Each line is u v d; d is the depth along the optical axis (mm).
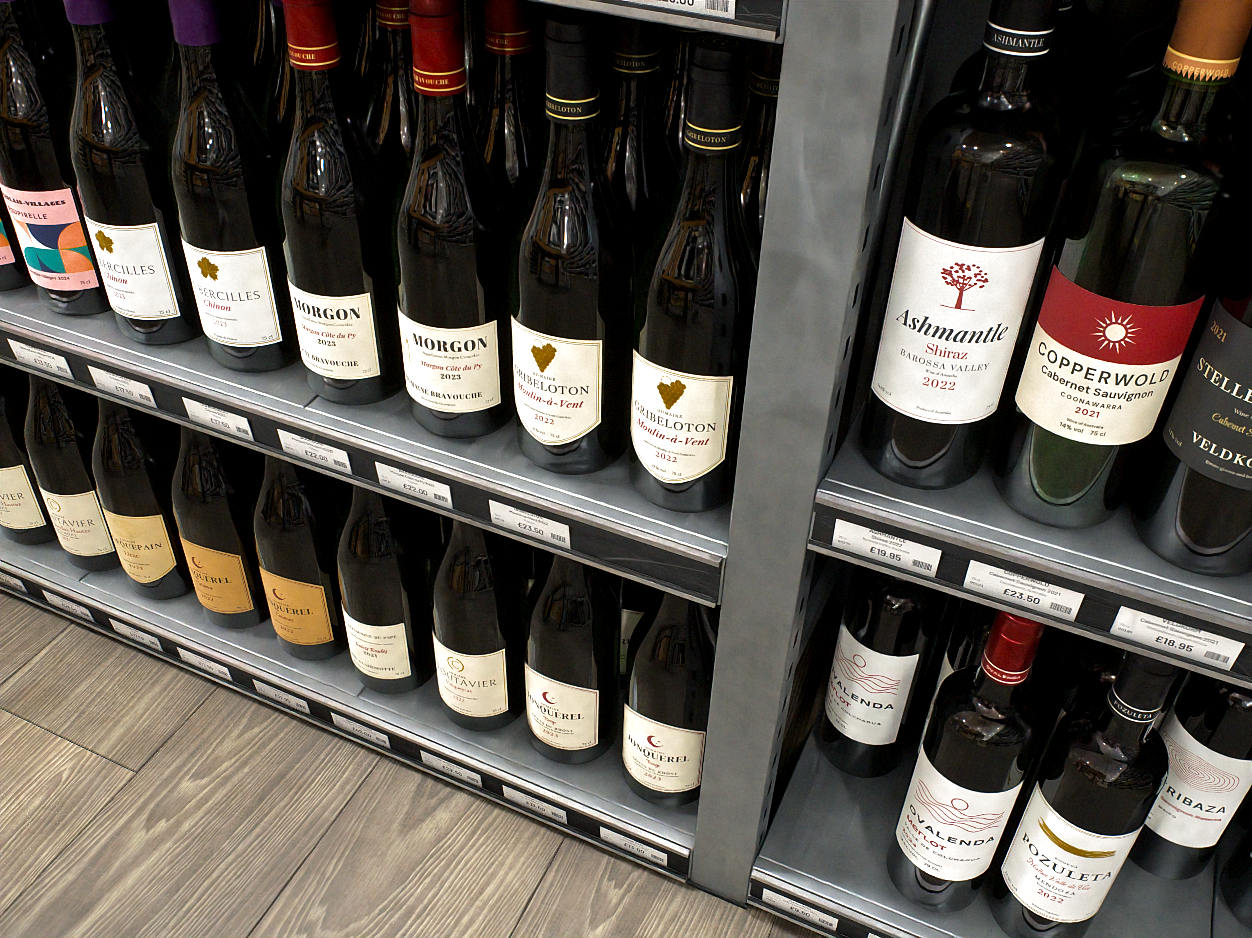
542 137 768
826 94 520
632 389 721
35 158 833
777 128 539
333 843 966
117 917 906
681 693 852
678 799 936
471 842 971
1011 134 527
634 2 530
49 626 1152
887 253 925
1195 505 582
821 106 524
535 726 962
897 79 531
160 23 1005
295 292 784
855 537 658
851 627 877
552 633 879
